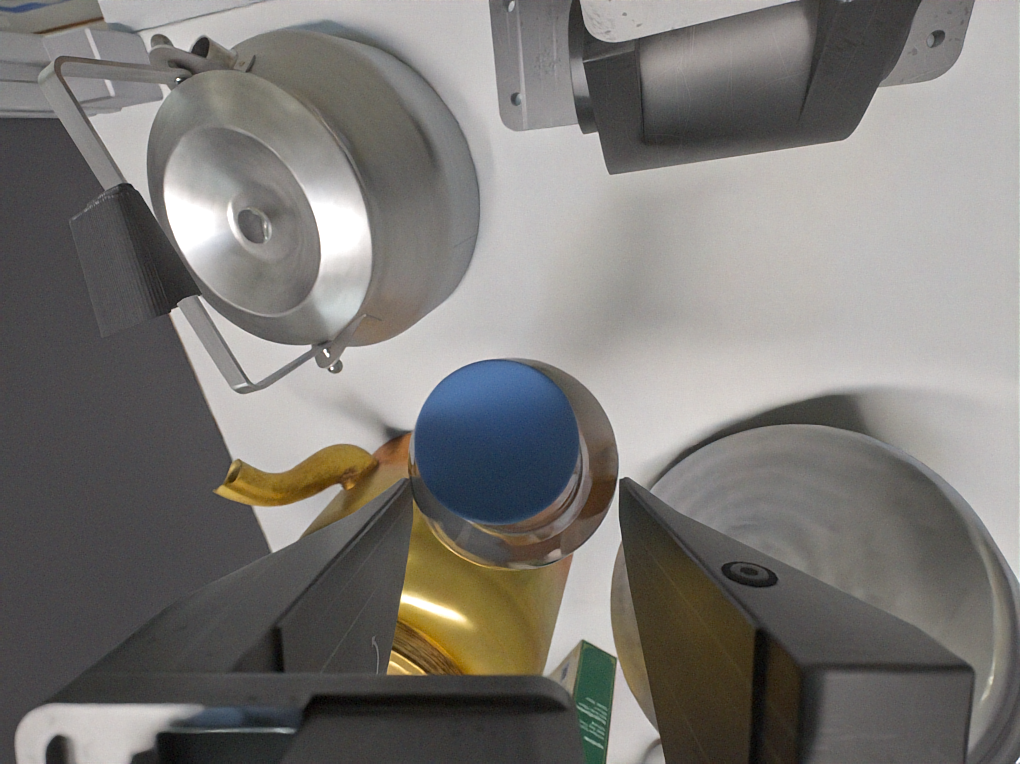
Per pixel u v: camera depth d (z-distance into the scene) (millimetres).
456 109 277
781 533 244
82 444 360
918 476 216
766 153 244
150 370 406
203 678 56
